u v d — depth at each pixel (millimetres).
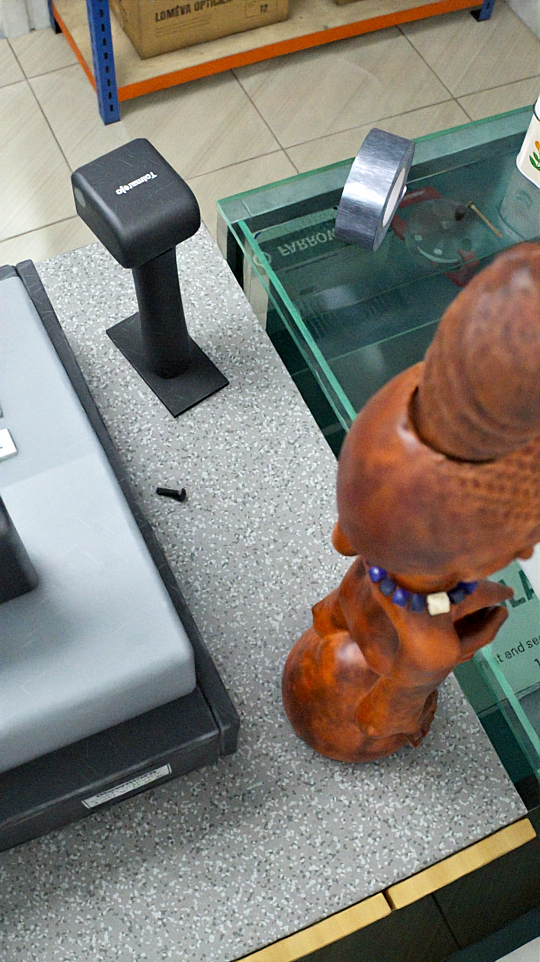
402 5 2297
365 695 632
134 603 557
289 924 650
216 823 678
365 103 2280
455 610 483
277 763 698
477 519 345
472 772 699
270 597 751
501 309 286
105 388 823
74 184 677
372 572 468
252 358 841
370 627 528
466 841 678
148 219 666
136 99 2258
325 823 681
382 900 661
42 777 585
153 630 550
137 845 669
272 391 828
